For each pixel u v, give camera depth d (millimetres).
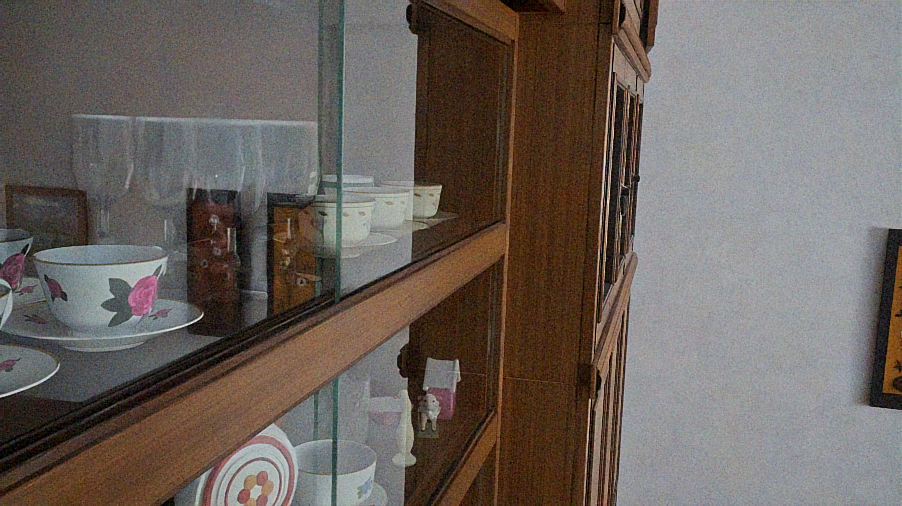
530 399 1401
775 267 2581
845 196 2507
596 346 1472
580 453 1392
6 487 351
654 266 2669
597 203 1331
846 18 2445
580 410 1382
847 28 2447
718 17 2528
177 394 469
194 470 482
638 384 2731
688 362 2683
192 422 476
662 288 2672
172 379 483
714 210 2602
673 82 2583
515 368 1401
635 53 1690
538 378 1393
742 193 2576
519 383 1402
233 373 517
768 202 2561
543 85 1328
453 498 1119
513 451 1421
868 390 2562
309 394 646
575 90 1317
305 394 638
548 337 1380
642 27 2320
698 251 2630
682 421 2712
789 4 2476
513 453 1421
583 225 1341
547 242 1359
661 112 2603
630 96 1953
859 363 2558
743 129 2551
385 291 786
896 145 2456
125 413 425
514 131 1349
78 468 385
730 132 2561
